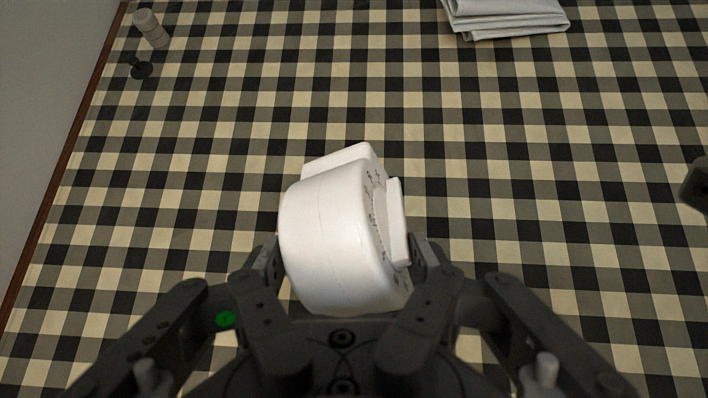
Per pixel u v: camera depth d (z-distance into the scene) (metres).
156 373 0.093
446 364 0.090
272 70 0.704
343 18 0.742
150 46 0.750
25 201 0.599
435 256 0.147
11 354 0.535
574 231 0.546
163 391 0.092
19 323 0.551
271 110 0.668
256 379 0.087
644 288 0.509
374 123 0.642
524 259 0.535
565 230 0.547
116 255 0.582
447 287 0.122
